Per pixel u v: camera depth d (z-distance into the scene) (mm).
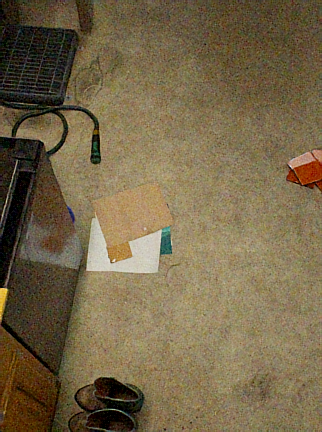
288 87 2515
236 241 2209
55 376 2005
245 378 1990
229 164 2355
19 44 2568
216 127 2433
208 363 2014
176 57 2598
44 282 1643
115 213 2267
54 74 2483
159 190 2309
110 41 2645
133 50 2620
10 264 1338
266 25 2668
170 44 2631
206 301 2110
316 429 1915
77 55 2613
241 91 2511
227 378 1991
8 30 2590
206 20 2688
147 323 2079
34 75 2482
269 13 2699
